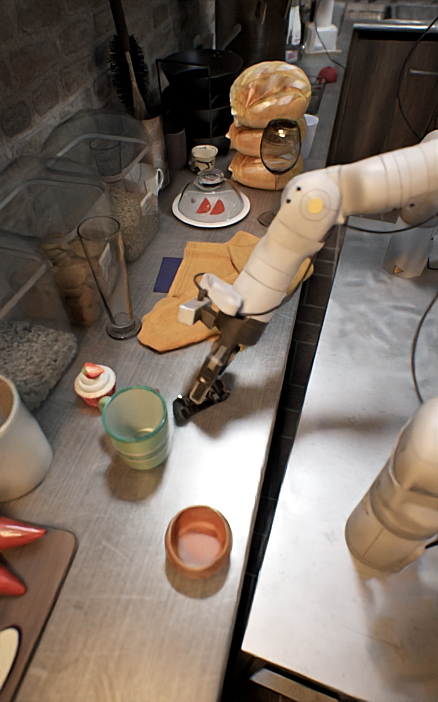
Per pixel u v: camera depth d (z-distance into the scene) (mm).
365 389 811
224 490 605
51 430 669
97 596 517
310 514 656
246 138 1072
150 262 951
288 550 621
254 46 1403
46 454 611
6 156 810
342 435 746
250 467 628
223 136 1238
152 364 758
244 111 1002
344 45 2061
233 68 1234
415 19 2598
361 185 514
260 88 979
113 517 580
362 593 584
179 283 895
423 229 921
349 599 579
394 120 2640
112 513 583
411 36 2365
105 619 501
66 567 525
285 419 1722
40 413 690
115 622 499
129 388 589
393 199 517
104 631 494
